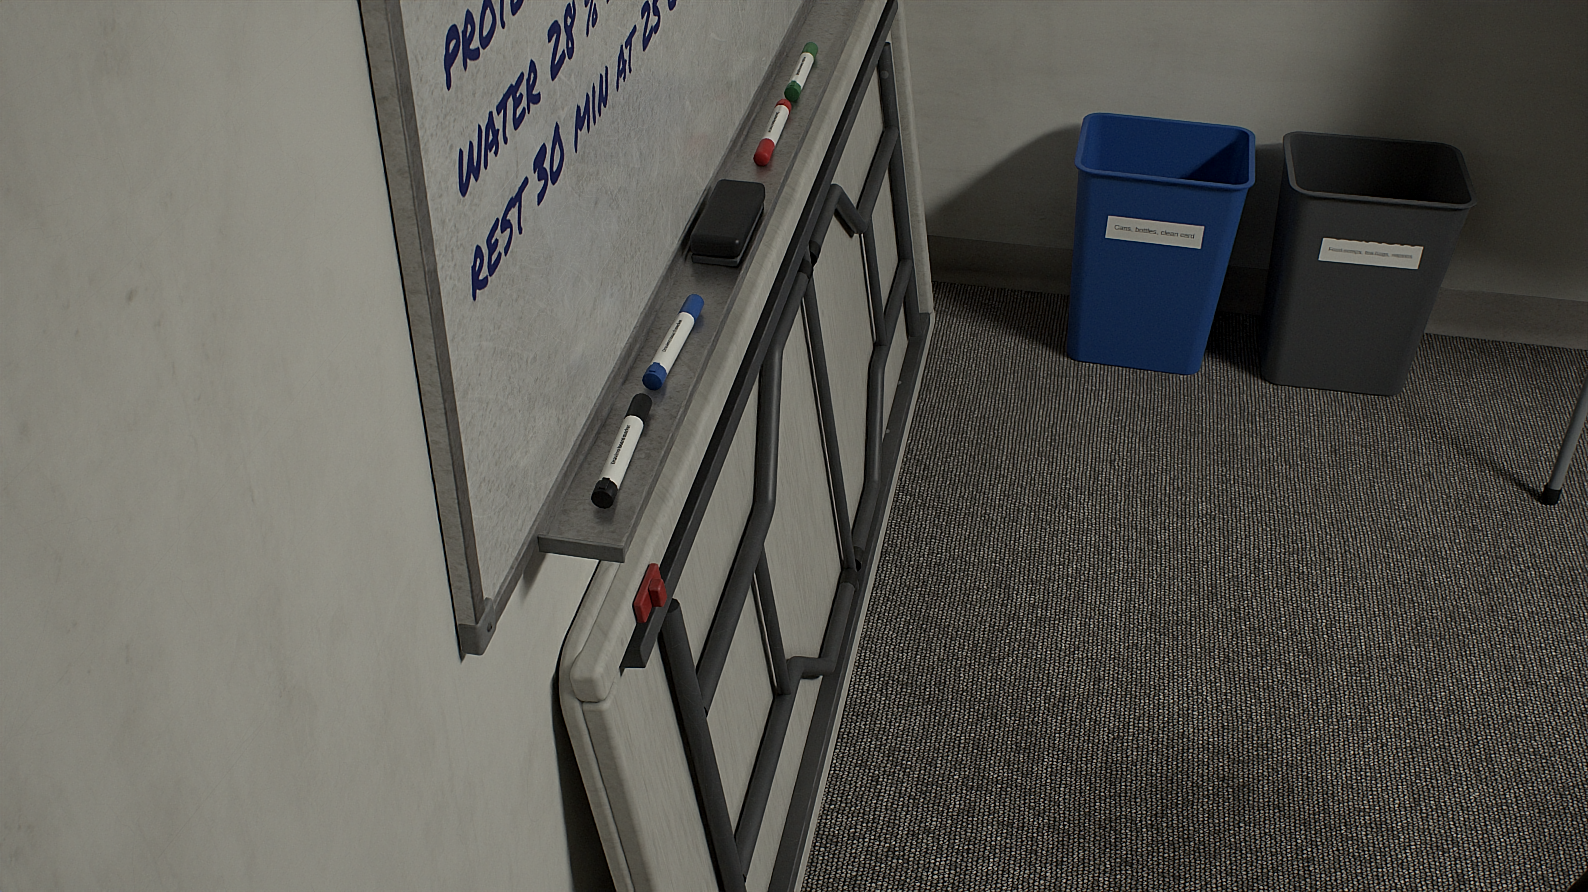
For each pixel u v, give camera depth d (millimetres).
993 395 3037
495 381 1117
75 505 666
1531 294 3141
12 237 605
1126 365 3107
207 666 792
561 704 1398
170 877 782
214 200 745
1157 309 3012
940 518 2741
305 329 852
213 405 767
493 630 1162
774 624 1967
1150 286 2985
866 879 2131
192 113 717
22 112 602
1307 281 2912
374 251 925
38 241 621
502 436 1146
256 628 838
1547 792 2257
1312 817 2219
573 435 1320
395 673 1036
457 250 1016
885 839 2185
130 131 672
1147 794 2251
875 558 2597
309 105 825
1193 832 2197
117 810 727
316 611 908
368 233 914
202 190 733
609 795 1458
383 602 1002
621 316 1421
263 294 802
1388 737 2339
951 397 3031
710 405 1696
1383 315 2927
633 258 1437
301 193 828
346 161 875
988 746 2322
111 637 705
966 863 2153
